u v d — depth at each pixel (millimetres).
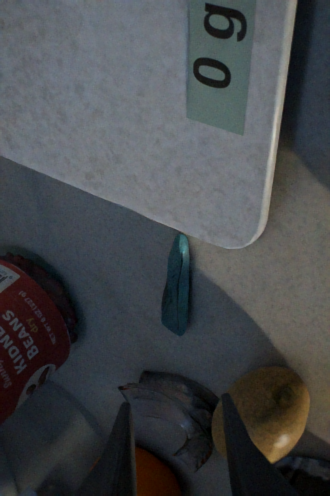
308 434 322
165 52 228
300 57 219
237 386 293
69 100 269
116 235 327
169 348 352
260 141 225
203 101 230
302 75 222
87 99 263
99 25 239
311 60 217
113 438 208
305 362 296
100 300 366
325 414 307
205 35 215
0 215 380
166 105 241
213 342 327
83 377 425
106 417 436
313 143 234
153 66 235
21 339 343
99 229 332
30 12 256
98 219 329
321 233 253
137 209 280
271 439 271
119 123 260
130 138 260
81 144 279
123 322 364
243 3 201
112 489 186
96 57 248
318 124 229
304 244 261
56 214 347
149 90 242
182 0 213
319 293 270
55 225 353
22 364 342
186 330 335
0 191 367
